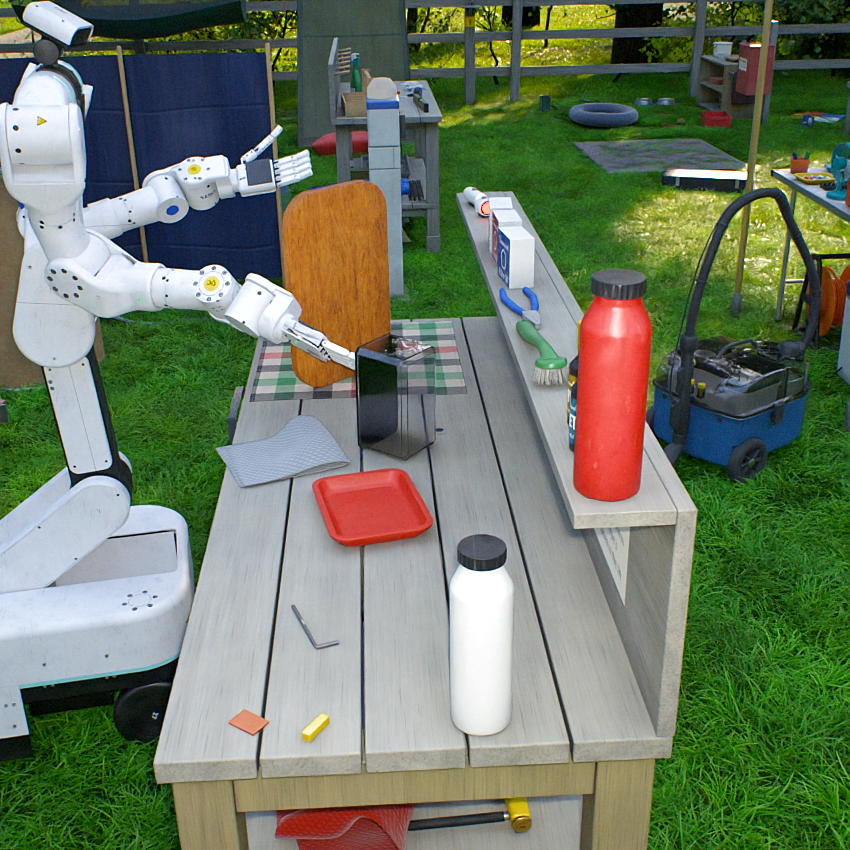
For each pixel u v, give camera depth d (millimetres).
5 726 2359
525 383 1447
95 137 5266
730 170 8117
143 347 4864
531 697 1319
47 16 1994
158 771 1232
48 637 2296
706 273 3388
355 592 1535
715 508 3410
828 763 2397
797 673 2662
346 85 7023
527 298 1769
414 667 1376
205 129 5295
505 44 16469
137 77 5172
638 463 1133
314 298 2131
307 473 1870
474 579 1178
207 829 1291
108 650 2339
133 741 2462
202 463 3708
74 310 2175
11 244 4195
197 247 5503
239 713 1297
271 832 1645
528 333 1551
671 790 2317
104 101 5207
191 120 5275
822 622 2818
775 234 6376
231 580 1568
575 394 1216
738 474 3535
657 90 11879
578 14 21989
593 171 7946
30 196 1935
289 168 2494
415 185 6508
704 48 13164
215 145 5320
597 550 1551
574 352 1542
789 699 2577
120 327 5075
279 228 5454
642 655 1302
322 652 1409
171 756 1236
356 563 1605
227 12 10146
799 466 3681
